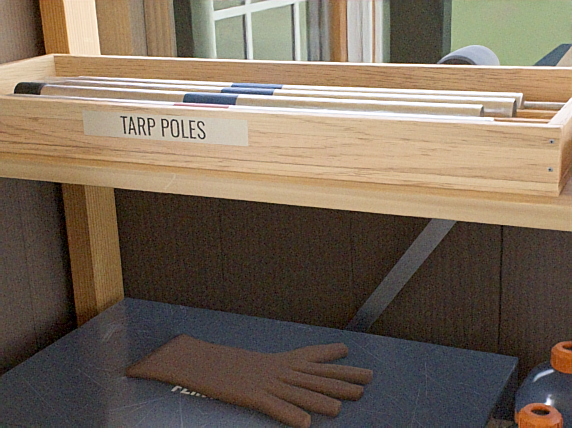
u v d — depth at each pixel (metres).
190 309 1.253
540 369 0.899
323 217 1.202
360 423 0.953
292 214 1.220
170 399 1.017
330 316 1.240
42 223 1.269
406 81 0.956
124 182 0.794
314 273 1.231
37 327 1.281
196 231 1.291
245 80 1.033
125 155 0.810
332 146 0.725
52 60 1.130
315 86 0.967
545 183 0.664
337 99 0.885
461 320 1.162
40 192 1.260
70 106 0.820
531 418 0.766
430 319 1.179
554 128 0.651
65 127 0.829
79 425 0.973
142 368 1.067
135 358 1.117
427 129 0.689
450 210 0.678
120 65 1.096
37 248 1.265
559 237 1.081
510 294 1.125
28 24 1.211
